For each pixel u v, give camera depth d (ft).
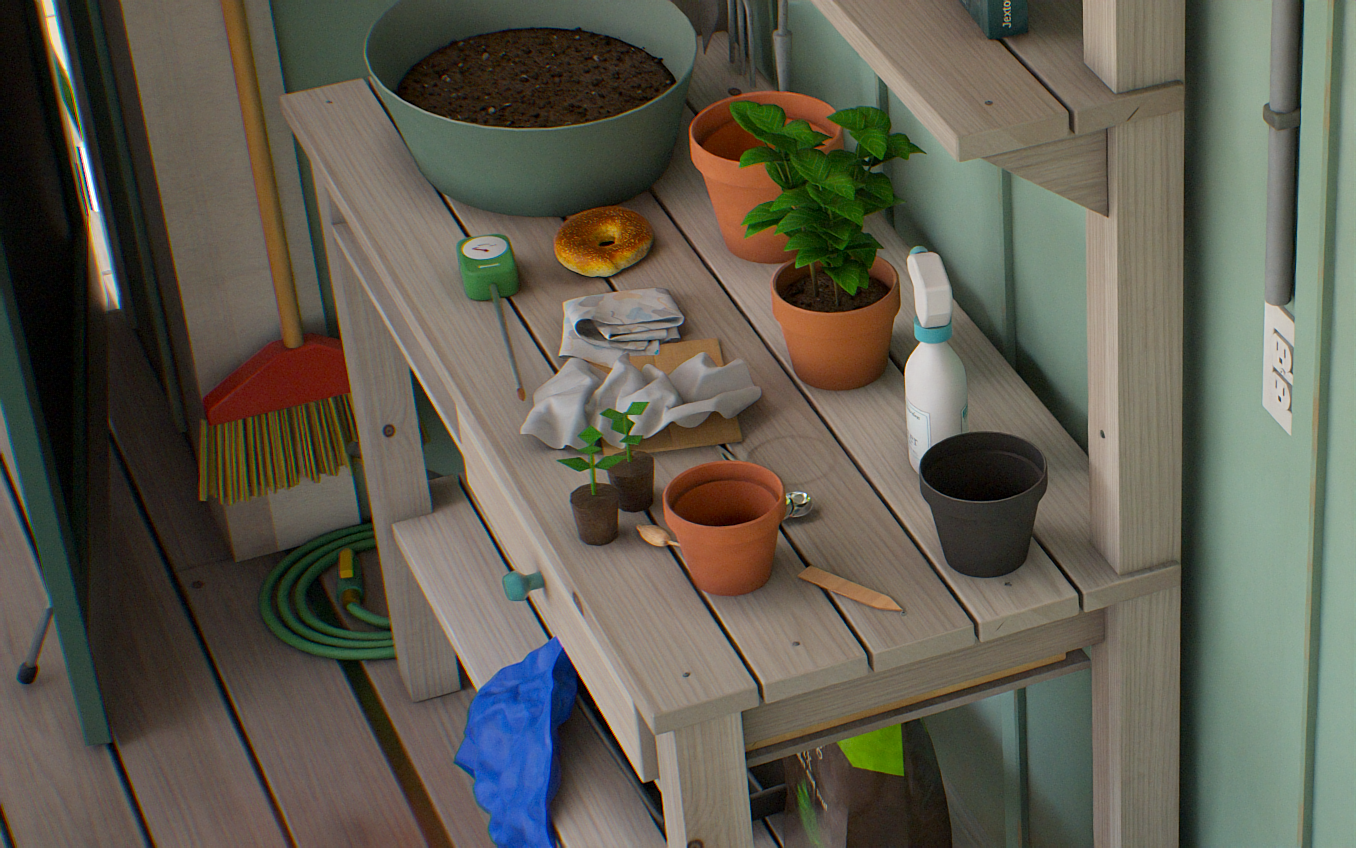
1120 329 9.348
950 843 10.781
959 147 8.735
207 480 14.016
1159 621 10.038
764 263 11.284
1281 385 9.072
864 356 10.585
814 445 10.416
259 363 13.786
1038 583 9.835
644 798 11.626
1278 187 8.663
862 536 10.030
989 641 9.927
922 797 10.554
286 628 14.168
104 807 13.245
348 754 13.498
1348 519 8.979
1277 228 8.737
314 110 12.158
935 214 11.334
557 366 10.790
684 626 9.683
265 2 13.167
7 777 13.396
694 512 9.857
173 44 13.100
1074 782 11.636
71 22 15.080
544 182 11.397
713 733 9.535
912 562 9.923
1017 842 12.281
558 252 11.256
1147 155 9.052
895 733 10.319
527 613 12.746
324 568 14.470
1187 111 9.208
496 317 11.026
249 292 13.846
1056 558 9.939
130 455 15.211
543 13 12.199
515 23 12.204
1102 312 9.411
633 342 10.831
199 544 14.657
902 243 11.380
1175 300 9.374
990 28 9.118
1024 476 9.909
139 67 13.093
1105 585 9.826
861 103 11.723
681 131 12.012
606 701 9.948
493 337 10.928
